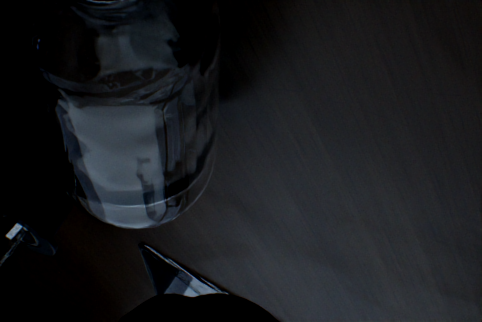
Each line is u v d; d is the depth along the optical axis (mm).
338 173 237
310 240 283
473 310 266
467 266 245
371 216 248
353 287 297
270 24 197
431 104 192
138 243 372
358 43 187
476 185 209
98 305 502
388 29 178
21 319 595
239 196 282
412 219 238
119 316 498
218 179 279
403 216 239
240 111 236
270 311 360
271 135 238
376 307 302
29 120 317
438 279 260
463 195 216
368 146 219
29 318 603
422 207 230
